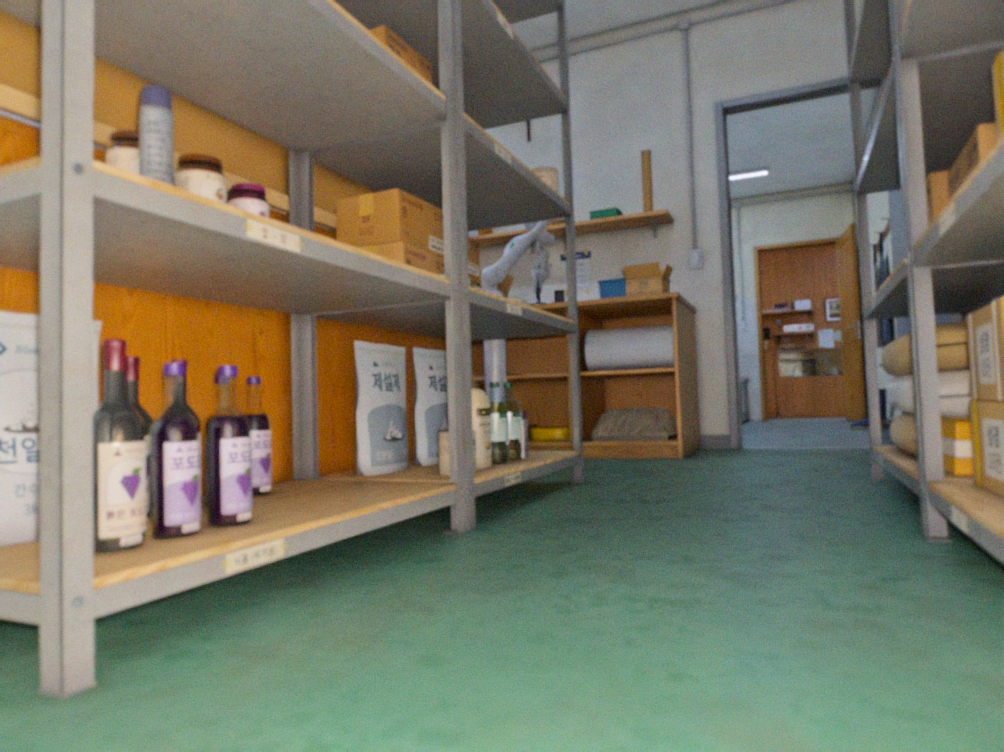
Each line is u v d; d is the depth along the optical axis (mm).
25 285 1227
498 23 2018
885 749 580
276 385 1817
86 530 773
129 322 1419
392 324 2162
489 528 1681
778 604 996
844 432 5308
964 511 1097
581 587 1122
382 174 2094
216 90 1510
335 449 2037
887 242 5440
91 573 775
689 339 3873
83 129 792
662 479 2591
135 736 645
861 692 693
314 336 1882
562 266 4502
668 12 4234
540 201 2426
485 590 1122
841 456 3300
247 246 1080
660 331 3708
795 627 895
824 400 8811
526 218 2644
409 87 1526
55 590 746
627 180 4343
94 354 1174
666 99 4257
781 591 1062
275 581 1220
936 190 1955
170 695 738
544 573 1221
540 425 4502
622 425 3731
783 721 637
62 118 769
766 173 7211
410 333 2471
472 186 2236
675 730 627
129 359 1243
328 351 2028
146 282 1348
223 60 1382
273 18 1239
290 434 1858
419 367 2183
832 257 10326
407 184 2195
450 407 1676
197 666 821
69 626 749
